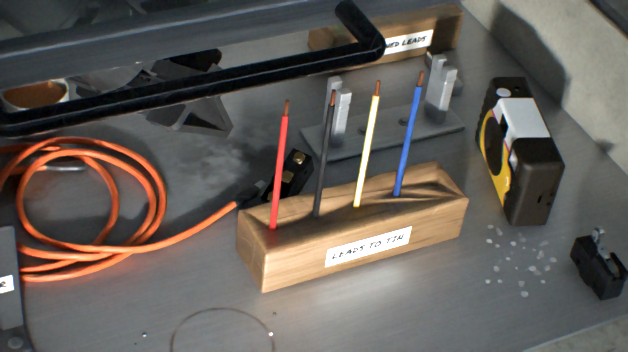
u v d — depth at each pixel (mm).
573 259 875
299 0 485
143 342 778
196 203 886
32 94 929
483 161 960
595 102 985
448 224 869
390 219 835
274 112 980
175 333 787
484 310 834
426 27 1042
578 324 833
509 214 899
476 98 1025
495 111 927
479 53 1079
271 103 988
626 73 939
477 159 961
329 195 846
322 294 829
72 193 880
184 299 811
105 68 462
